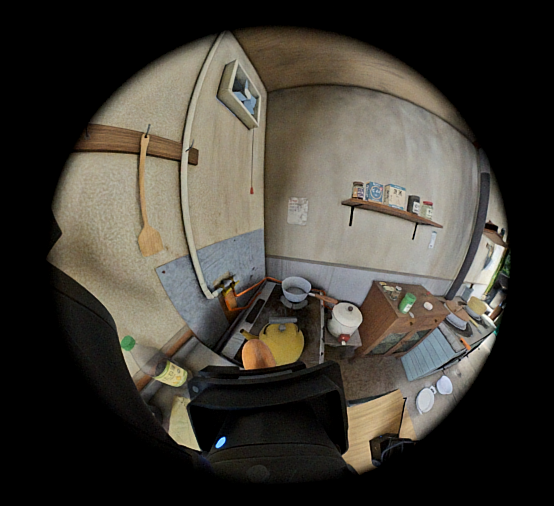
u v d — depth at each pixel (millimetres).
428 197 335
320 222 745
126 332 91
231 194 457
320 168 593
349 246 736
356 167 507
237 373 52
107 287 70
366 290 808
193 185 264
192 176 248
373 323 602
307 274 935
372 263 714
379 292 639
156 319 185
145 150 76
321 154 546
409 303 354
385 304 535
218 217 414
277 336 286
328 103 321
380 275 719
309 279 947
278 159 643
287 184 707
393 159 366
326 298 481
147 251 153
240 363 303
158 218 188
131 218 118
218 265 454
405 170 357
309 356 336
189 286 312
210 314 412
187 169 222
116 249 94
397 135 256
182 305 280
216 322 448
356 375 547
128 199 99
